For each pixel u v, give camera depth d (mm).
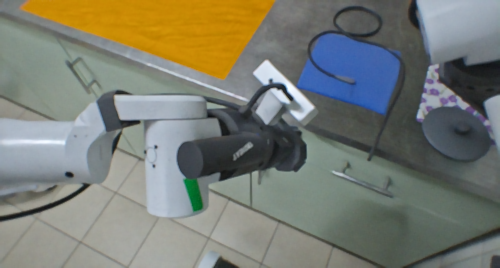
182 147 280
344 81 701
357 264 1312
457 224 741
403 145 624
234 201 1458
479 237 793
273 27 802
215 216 1424
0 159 289
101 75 932
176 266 1319
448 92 688
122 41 783
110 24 815
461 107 667
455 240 806
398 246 994
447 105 670
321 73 720
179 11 837
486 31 257
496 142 264
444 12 263
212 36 787
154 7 847
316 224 1159
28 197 1483
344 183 819
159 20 820
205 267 1130
